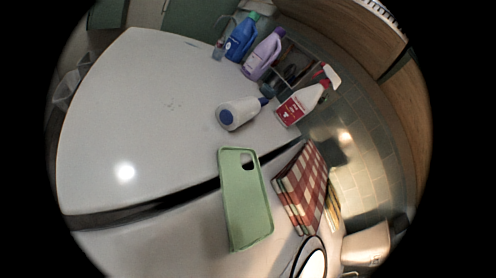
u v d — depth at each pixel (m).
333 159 0.410
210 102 0.219
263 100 0.295
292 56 0.479
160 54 0.215
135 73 0.143
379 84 0.200
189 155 0.136
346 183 0.356
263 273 0.080
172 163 0.117
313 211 0.155
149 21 0.596
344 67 0.309
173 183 0.106
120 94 0.110
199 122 0.175
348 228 0.302
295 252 0.120
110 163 0.071
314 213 0.154
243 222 0.116
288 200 0.162
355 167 0.327
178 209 0.095
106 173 0.064
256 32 0.372
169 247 0.063
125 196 0.067
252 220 0.123
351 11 0.087
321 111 0.435
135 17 0.461
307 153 0.277
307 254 0.123
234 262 0.081
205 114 0.193
